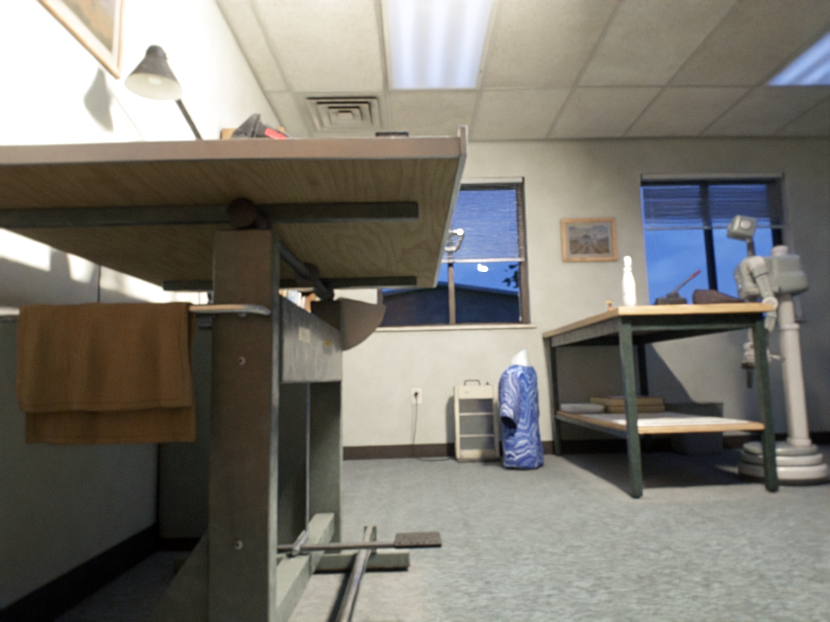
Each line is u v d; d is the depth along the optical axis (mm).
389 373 4261
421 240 1348
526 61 3392
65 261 1521
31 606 1354
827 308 4391
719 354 4329
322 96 3738
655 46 3259
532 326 4303
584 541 2005
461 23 2999
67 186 928
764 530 2052
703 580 1582
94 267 1664
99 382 859
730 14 2961
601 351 4314
